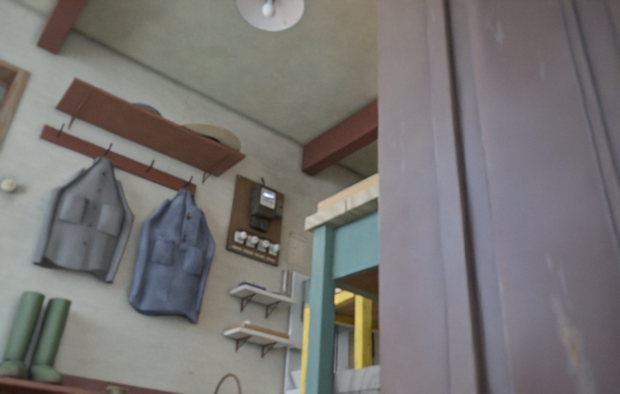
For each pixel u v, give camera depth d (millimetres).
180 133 2782
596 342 419
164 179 2907
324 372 1056
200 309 2696
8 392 2111
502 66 595
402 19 863
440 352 580
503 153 550
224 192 3156
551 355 440
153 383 2507
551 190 496
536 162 518
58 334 2193
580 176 480
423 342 603
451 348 556
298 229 3427
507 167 541
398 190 726
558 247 470
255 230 3181
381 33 898
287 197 3463
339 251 1171
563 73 534
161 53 3005
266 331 2821
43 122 2608
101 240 2484
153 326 2602
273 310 3085
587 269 445
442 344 581
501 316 537
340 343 3287
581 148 490
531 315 465
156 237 2639
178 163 3022
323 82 3129
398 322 643
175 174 2984
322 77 3091
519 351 461
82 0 2434
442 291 607
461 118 679
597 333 421
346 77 3078
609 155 472
